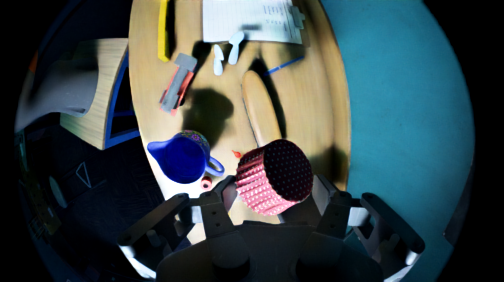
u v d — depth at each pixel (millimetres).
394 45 115
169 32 263
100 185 1152
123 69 317
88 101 264
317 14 262
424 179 118
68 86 151
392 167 217
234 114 355
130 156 1156
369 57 200
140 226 51
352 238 375
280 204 104
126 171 1184
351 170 381
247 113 350
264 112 311
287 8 280
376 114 244
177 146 336
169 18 244
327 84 369
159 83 301
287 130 388
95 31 342
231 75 327
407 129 160
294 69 344
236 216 439
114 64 275
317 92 372
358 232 60
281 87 354
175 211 72
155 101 312
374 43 165
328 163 444
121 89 967
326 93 377
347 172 385
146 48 263
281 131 386
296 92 363
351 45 235
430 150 102
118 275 1289
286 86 355
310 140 408
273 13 283
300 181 108
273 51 323
